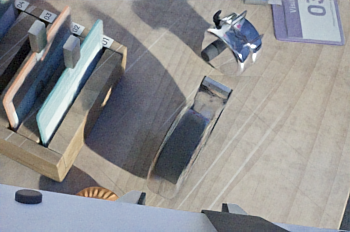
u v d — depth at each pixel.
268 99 0.479
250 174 0.445
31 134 0.398
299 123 0.472
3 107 0.405
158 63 0.484
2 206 0.109
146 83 0.474
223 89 0.425
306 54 0.506
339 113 0.481
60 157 0.392
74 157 0.428
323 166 0.455
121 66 0.454
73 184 0.426
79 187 0.425
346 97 0.489
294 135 0.466
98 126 0.450
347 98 0.489
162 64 0.484
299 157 0.457
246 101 0.476
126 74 0.476
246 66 0.459
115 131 0.450
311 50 0.509
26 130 0.399
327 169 0.455
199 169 0.443
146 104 0.464
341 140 0.469
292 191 0.442
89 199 0.124
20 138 0.396
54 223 0.103
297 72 0.496
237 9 0.521
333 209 0.439
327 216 0.436
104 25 0.496
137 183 0.432
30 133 0.398
